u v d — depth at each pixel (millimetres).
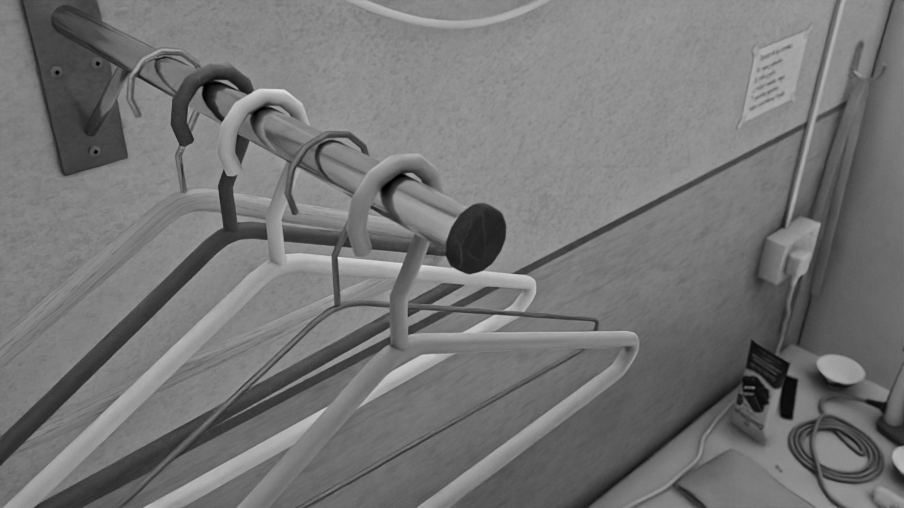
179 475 759
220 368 744
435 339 397
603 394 1271
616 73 979
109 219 619
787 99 1312
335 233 527
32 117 555
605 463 1370
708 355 1492
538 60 877
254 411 792
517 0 822
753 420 1481
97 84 571
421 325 912
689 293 1341
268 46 654
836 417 1541
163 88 450
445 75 794
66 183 587
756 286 1521
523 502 1228
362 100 737
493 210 313
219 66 426
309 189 735
